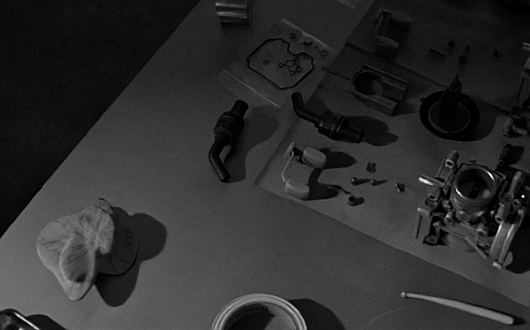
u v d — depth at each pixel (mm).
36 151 2335
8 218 2238
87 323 1106
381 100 1246
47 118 2386
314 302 1116
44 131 2365
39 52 2497
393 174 1204
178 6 2569
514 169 1204
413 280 1128
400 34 1322
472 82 1277
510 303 1110
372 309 1110
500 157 1204
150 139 1238
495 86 1273
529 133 1233
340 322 1102
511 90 1269
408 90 1271
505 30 1323
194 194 1194
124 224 1161
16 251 1156
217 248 1155
